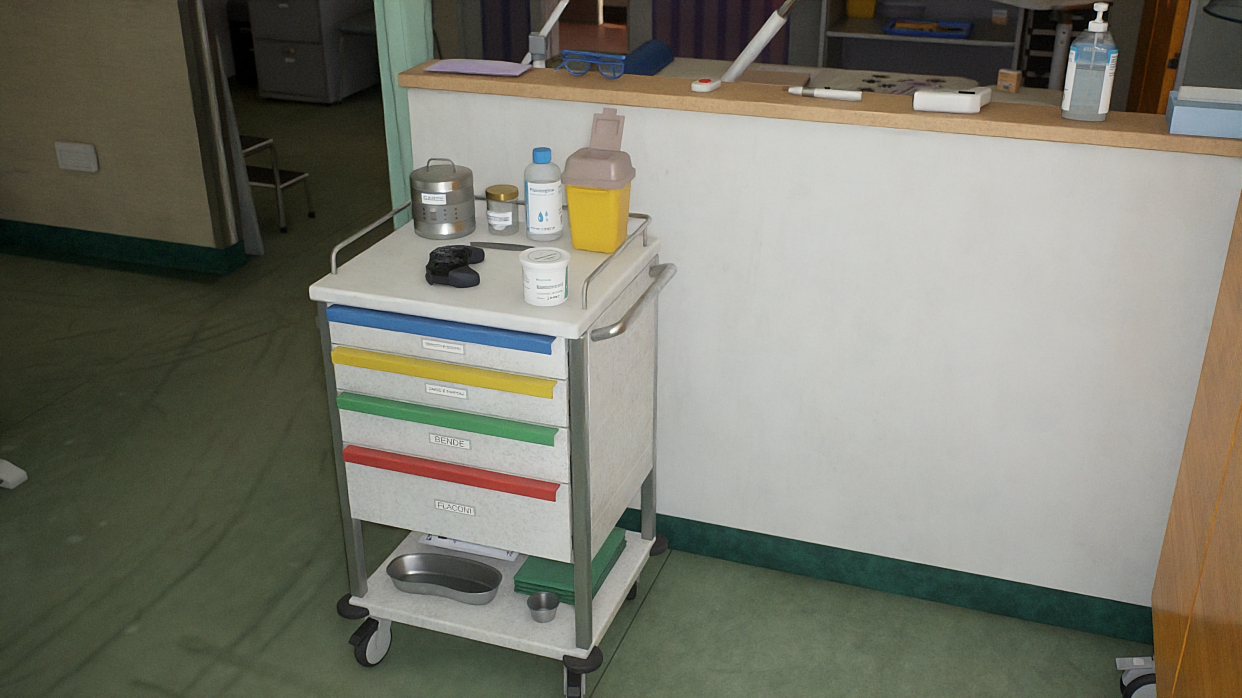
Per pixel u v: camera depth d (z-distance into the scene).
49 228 4.844
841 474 2.729
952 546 2.708
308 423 3.567
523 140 2.661
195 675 2.569
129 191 4.629
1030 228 2.368
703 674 2.567
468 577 2.593
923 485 2.671
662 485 2.905
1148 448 2.466
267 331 4.159
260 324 4.212
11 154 4.754
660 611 2.761
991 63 6.255
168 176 4.536
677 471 2.875
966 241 2.421
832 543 2.810
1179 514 2.264
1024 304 2.433
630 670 2.579
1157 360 2.388
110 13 4.328
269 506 3.163
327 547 2.994
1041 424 2.522
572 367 2.126
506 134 2.669
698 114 2.502
